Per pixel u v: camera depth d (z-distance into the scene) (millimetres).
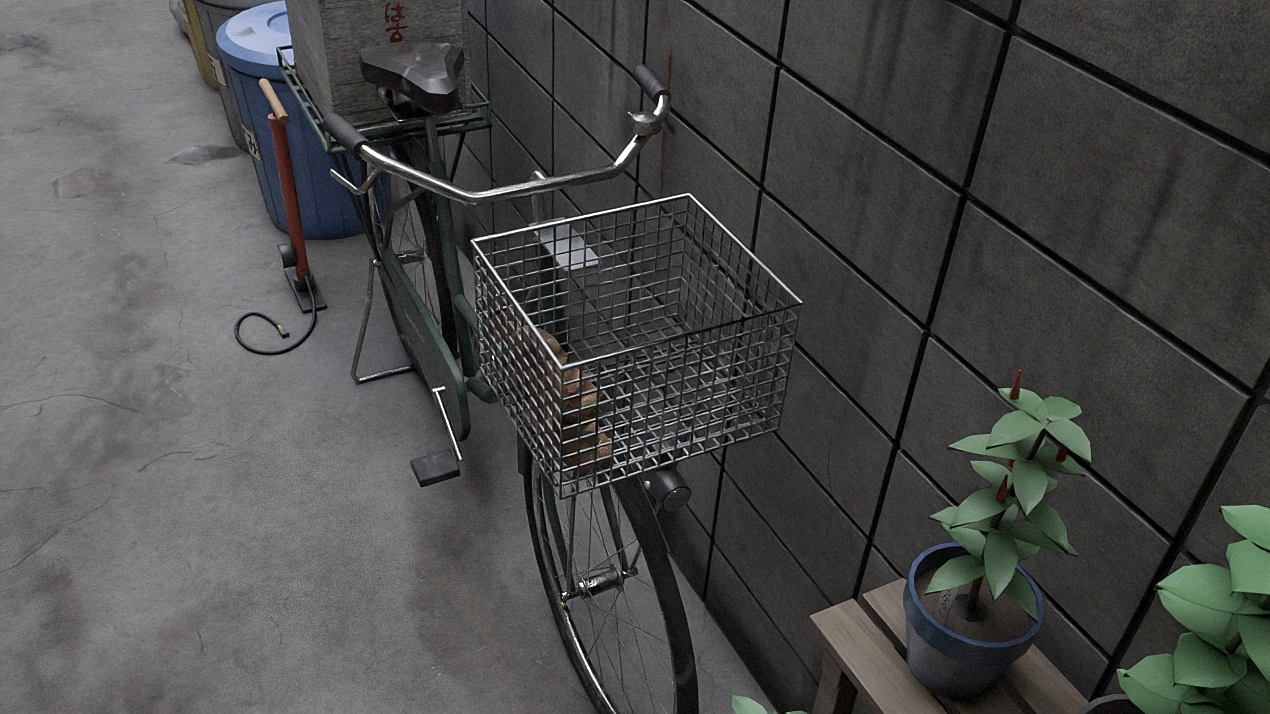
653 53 1872
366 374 2821
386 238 2518
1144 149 1031
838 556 1729
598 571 2338
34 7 4624
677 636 1595
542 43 2313
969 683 1226
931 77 1267
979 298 1286
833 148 1473
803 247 1599
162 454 2553
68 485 2461
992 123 1198
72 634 2147
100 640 2139
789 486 1817
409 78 2041
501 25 2510
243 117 3135
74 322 2933
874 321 1486
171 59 4287
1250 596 883
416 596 2261
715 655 2181
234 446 2586
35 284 3060
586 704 2078
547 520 2448
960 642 1169
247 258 3216
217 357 2846
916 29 1270
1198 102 969
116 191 3478
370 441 2623
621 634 2210
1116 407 1140
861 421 1575
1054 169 1135
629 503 1630
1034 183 1165
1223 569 899
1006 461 1315
